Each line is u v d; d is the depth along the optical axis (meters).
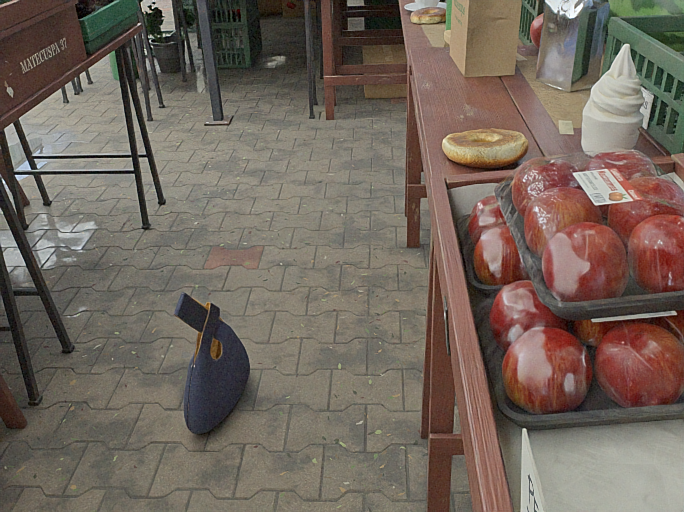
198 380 1.570
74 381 1.850
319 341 1.972
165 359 1.922
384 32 4.489
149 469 1.571
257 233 2.559
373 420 1.684
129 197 2.878
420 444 1.613
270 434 1.654
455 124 0.960
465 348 0.490
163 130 3.602
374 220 2.622
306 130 3.529
